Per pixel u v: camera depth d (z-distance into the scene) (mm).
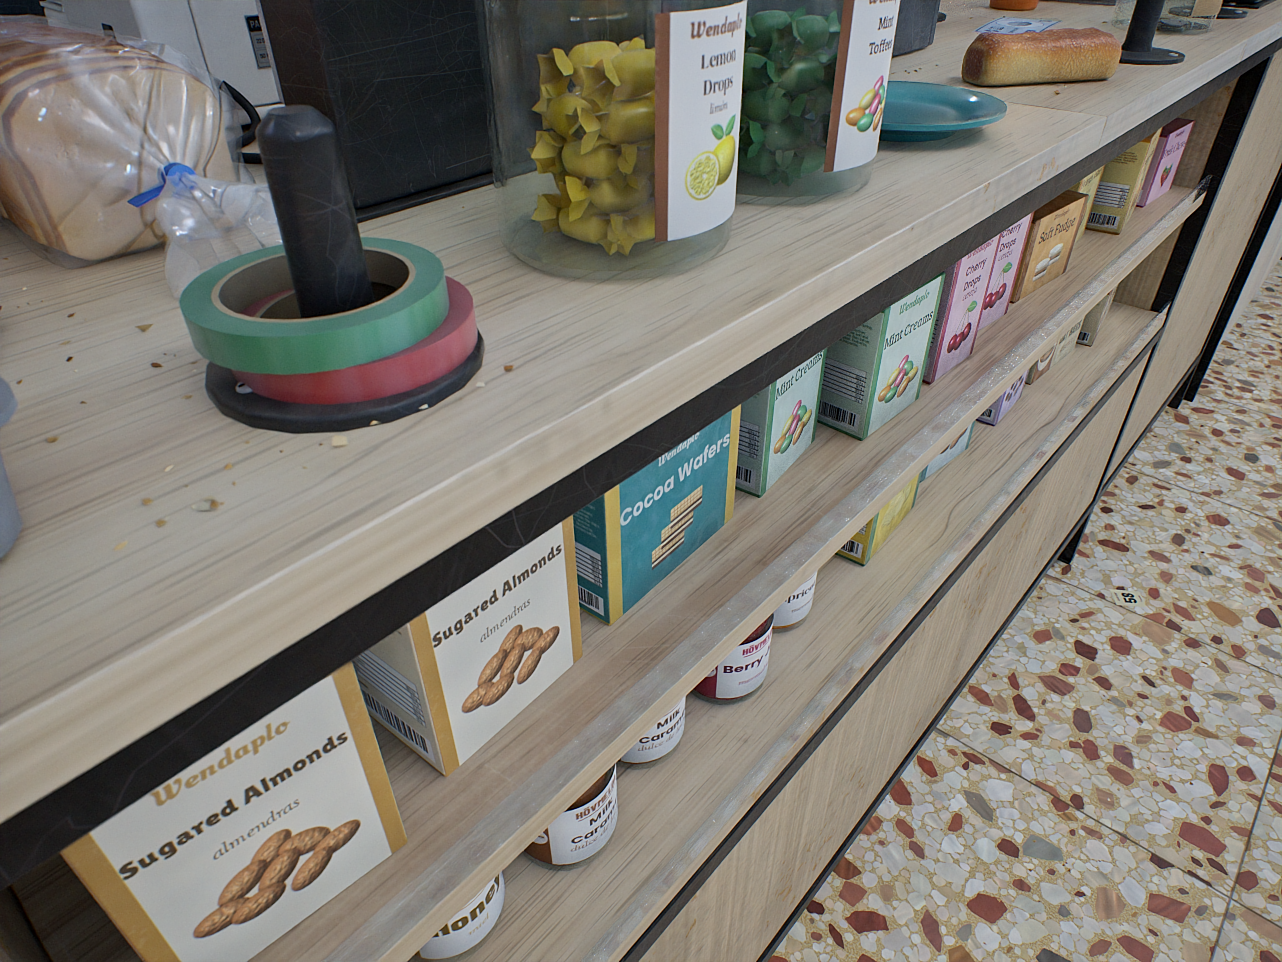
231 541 206
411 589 249
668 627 483
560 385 269
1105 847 1091
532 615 409
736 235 380
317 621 211
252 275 277
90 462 234
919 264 447
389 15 373
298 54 372
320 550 203
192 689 190
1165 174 1097
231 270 272
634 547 471
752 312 313
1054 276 891
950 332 695
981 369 733
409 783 401
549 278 340
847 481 599
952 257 480
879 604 751
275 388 248
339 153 242
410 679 368
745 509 573
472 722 402
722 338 304
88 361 283
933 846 1093
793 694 669
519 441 242
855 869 1068
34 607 188
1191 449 1844
